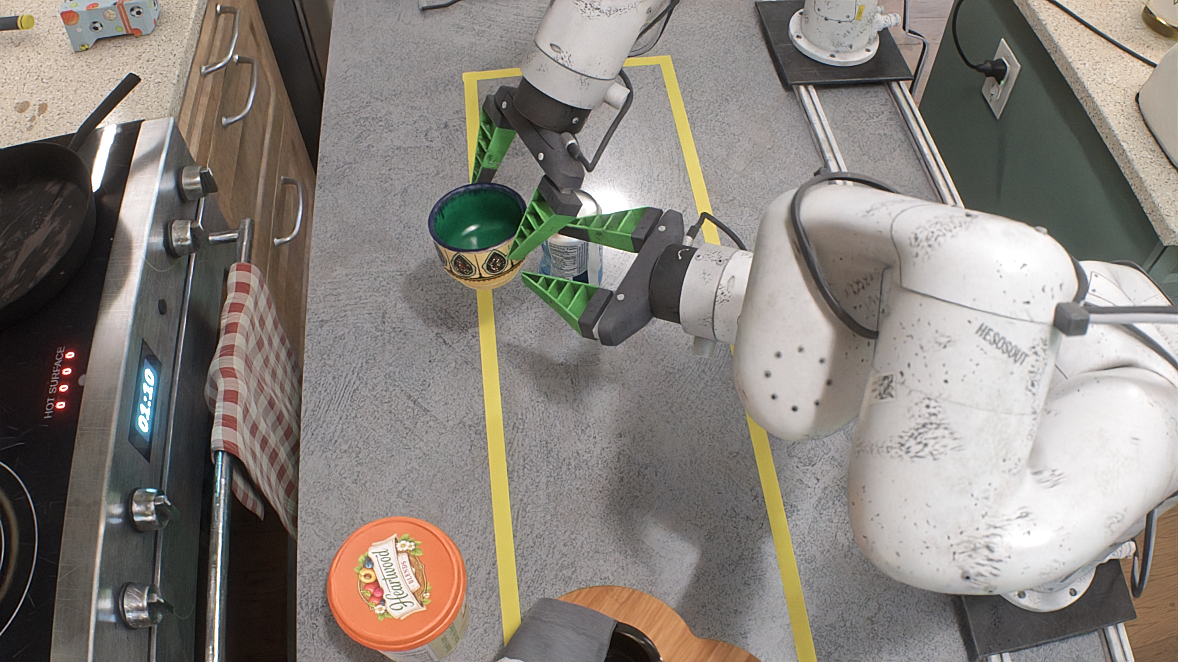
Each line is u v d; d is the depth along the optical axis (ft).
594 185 3.519
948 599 2.626
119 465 2.684
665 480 2.858
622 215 2.606
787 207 1.544
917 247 1.249
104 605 2.431
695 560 2.716
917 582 1.298
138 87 3.579
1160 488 1.307
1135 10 3.884
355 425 2.971
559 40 2.229
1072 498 1.248
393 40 4.024
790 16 3.962
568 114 2.363
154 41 3.749
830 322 1.526
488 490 2.846
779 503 2.809
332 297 3.249
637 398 3.016
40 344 2.861
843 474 2.859
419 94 3.818
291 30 5.640
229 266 4.005
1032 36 4.012
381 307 3.222
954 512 1.241
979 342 1.191
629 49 2.293
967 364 1.202
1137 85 3.567
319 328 3.178
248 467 3.285
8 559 2.443
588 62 2.247
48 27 3.877
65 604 2.372
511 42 3.995
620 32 2.210
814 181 1.539
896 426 1.274
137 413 2.865
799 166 3.570
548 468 2.885
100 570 2.446
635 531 2.769
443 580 2.316
